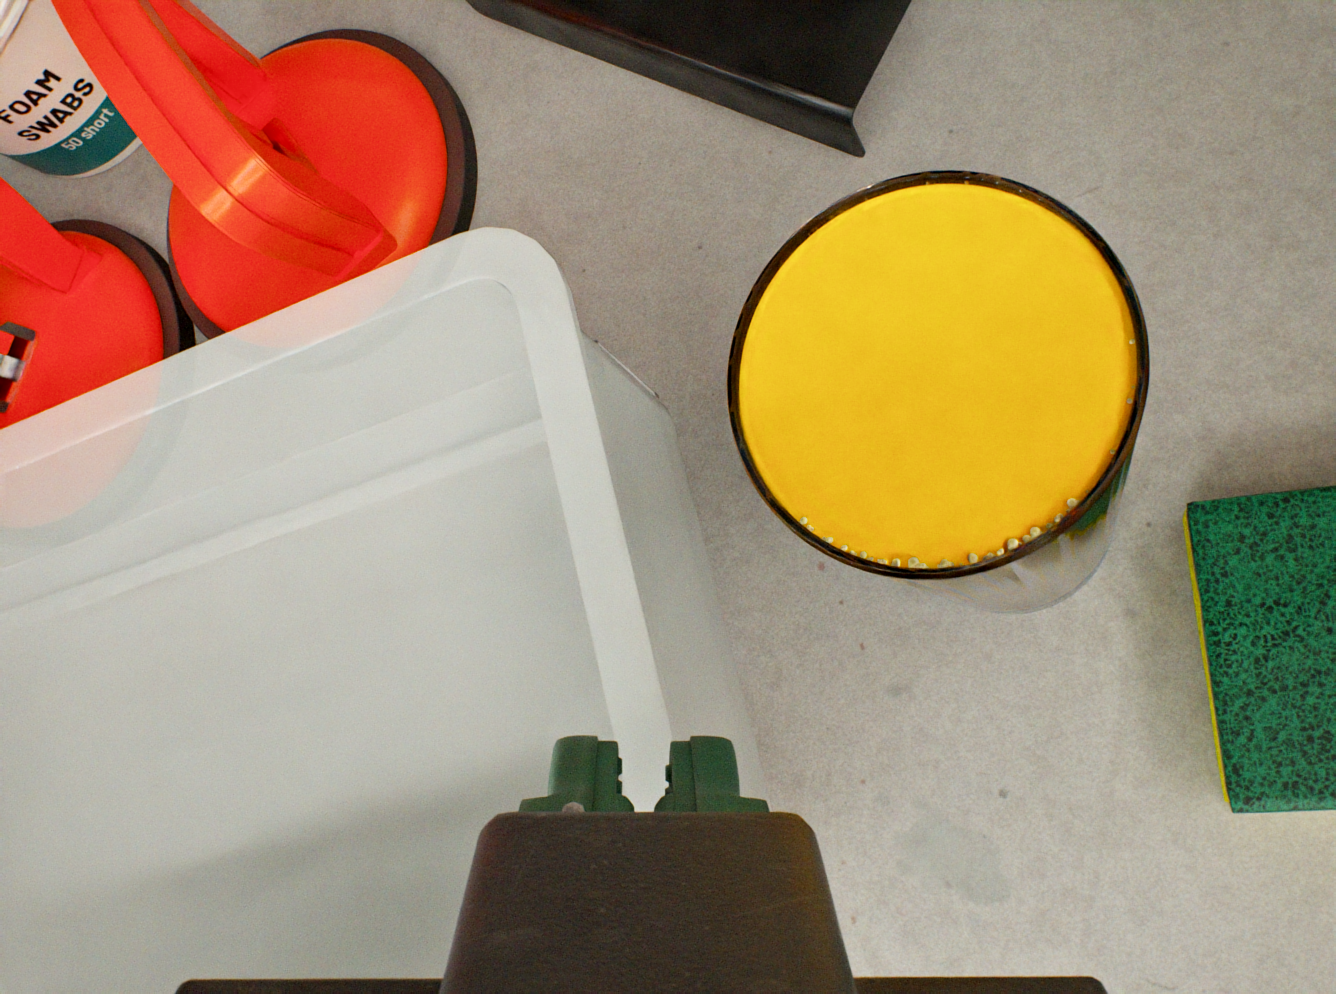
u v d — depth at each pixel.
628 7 0.371
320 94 0.405
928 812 0.326
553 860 0.108
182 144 0.328
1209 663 0.281
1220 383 0.320
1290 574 0.277
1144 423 0.325
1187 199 0.331
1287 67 0.329
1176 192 0.333
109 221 0.462
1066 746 0.317
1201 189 0.331
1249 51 0.333
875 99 0.367
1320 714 0.271
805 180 0.370
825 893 0.105
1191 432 0.320
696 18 0.362
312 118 0.403
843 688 0.339
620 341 0.381
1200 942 0.299
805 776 0.338
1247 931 0.296
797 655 0.345
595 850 0.110
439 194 0.399
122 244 0.446
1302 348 0.315
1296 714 0.273
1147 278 0.331
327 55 0.412
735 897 0.103
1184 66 0.338
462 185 0.400
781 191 0.372
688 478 0.365
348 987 0.125
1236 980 0.295
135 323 0.425
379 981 0.126
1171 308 0.328
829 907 0.103
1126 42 0.345
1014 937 0.313
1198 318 0.325
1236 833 0.301
